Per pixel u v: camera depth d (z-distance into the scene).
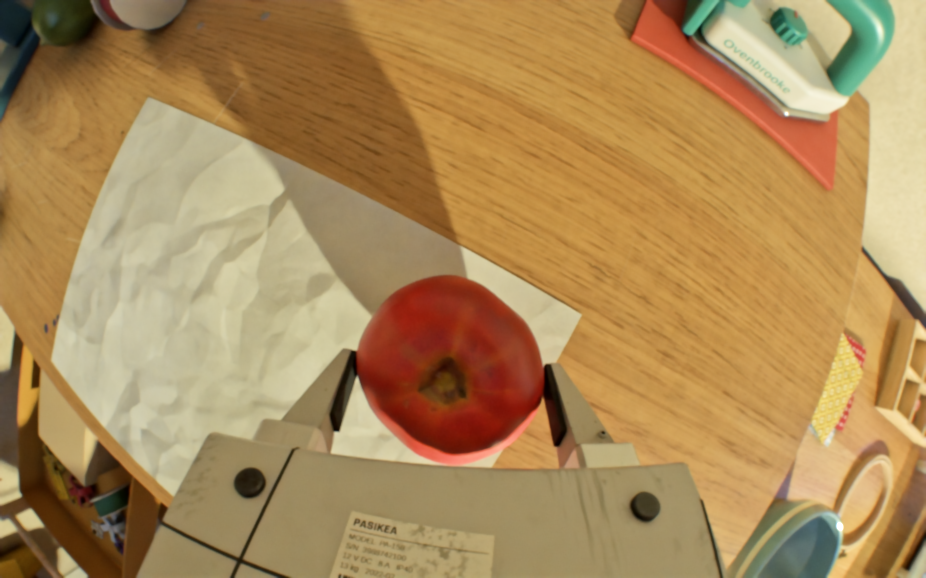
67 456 0.319
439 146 0.157
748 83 0.134
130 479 0.388
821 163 0.133
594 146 0.152
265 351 0.163
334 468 0.064
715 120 0.145
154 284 0.170
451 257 0.156
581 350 0.152
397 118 0.159
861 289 0.255
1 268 0.191
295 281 0.162
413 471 0.065
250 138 0.166
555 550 0.051
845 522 0.249
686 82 0.147
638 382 0.149
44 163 0.185
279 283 0.163
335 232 0.161
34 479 0.387
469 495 0.061
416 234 0.158
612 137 0.151
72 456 0.318
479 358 0.100
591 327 0.152
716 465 0.145
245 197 0.165
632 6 0.149
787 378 0.141
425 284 0.110
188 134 0.169
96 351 0.175
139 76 0.175
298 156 0.163
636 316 0.150
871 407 0.250
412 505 0.059
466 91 0.157
